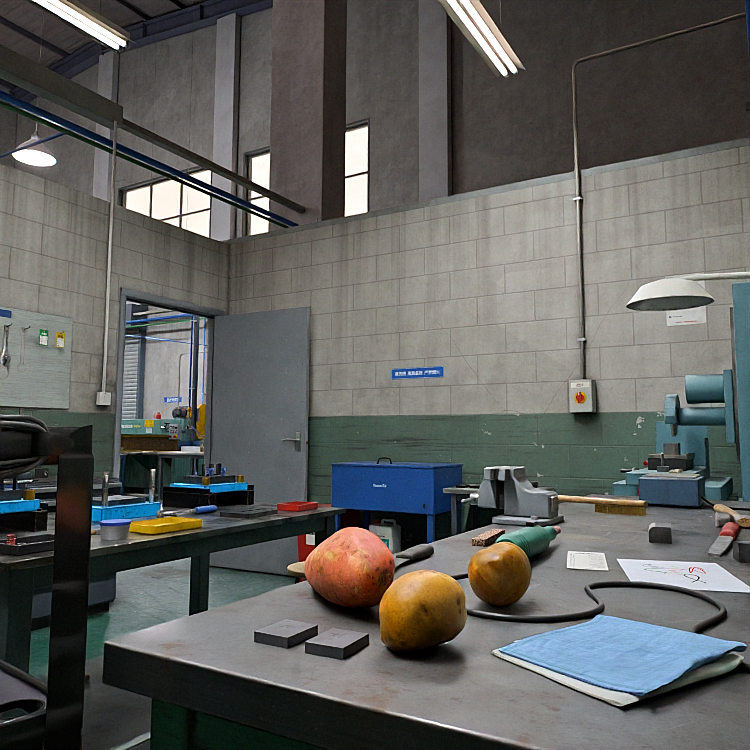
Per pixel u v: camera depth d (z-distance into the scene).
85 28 3.410
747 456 2.816
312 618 0.727
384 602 0.615
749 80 8.335
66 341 4.395
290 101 7.400
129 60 14.730
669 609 0.773
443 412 4.617
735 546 1.085
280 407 5.188
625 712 0.482
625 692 0.502
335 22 7.446
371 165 11.161
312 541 4.672
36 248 4.261
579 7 9.548
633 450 3.961
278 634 0.634
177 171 5.730
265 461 5.212
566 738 0.440
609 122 9.185
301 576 2.906
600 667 0.552
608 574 0.969
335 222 5.236
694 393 3.003
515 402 4.358
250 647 0.627
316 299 5.266
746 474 2.812
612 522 1.565
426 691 0.520
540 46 9.801
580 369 4.118
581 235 4.232
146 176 14.093
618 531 1.415
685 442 3.319
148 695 0.606
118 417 4.717
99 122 5.049
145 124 14.258
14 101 4.506
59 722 0.904
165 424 9.981
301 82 7.342
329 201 7.173
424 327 4.751
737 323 2.878
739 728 0.456
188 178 5.842
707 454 3.186
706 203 3.874
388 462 4.588
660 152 8.806
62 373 4.359
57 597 0.913
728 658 0.566
